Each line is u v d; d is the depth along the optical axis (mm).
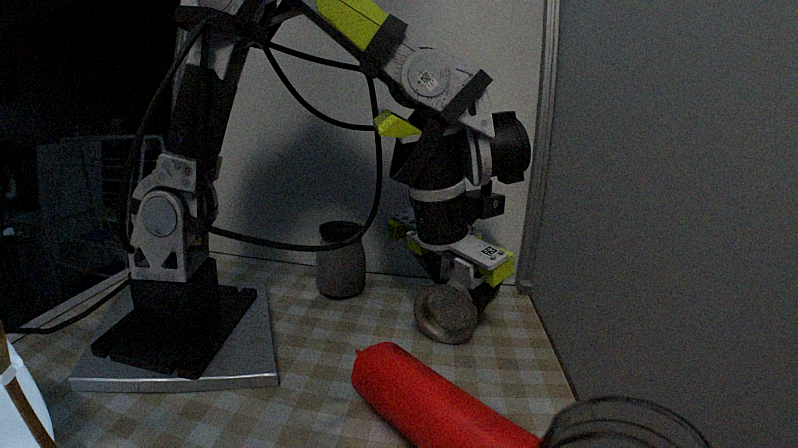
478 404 242
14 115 3144
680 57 202
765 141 130
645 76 252
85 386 235
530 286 551
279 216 593
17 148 3246
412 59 307
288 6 346
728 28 150
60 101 3073
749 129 142
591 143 367
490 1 499
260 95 551
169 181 290
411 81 310
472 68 319
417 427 238
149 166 3181
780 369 106
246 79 546
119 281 450
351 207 582
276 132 563
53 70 2990
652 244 237
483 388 338
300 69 539
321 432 265
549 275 477
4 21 2644
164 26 2858
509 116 365
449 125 329
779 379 105
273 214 593
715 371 150
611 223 309
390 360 287
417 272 599
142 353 280
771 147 126
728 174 159
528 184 557
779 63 116
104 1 2798
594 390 292
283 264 599
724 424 132
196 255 360
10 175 1974
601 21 333
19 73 3011
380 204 578
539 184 540
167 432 227
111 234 1442
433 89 315
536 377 356
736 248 150
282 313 445
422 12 509
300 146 566
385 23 299
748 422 116
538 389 337
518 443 203
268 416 272
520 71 520
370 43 302
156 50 2915
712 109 172
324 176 574
